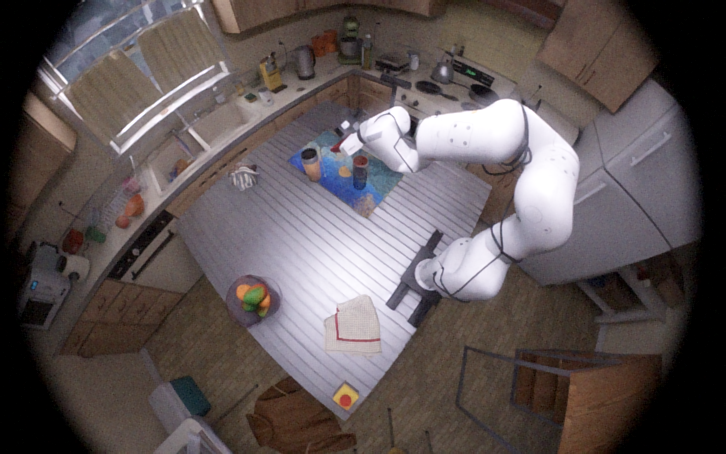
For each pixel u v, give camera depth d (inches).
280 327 26.82
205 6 27.76
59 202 22.68
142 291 38.87
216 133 50.56
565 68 25.24
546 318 53.09
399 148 17.22
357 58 55.64
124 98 27.23
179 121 42.67
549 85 36.59
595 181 25.88
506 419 39.81
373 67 55.00
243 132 41.41
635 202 20.37
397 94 51.63
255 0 28.77
